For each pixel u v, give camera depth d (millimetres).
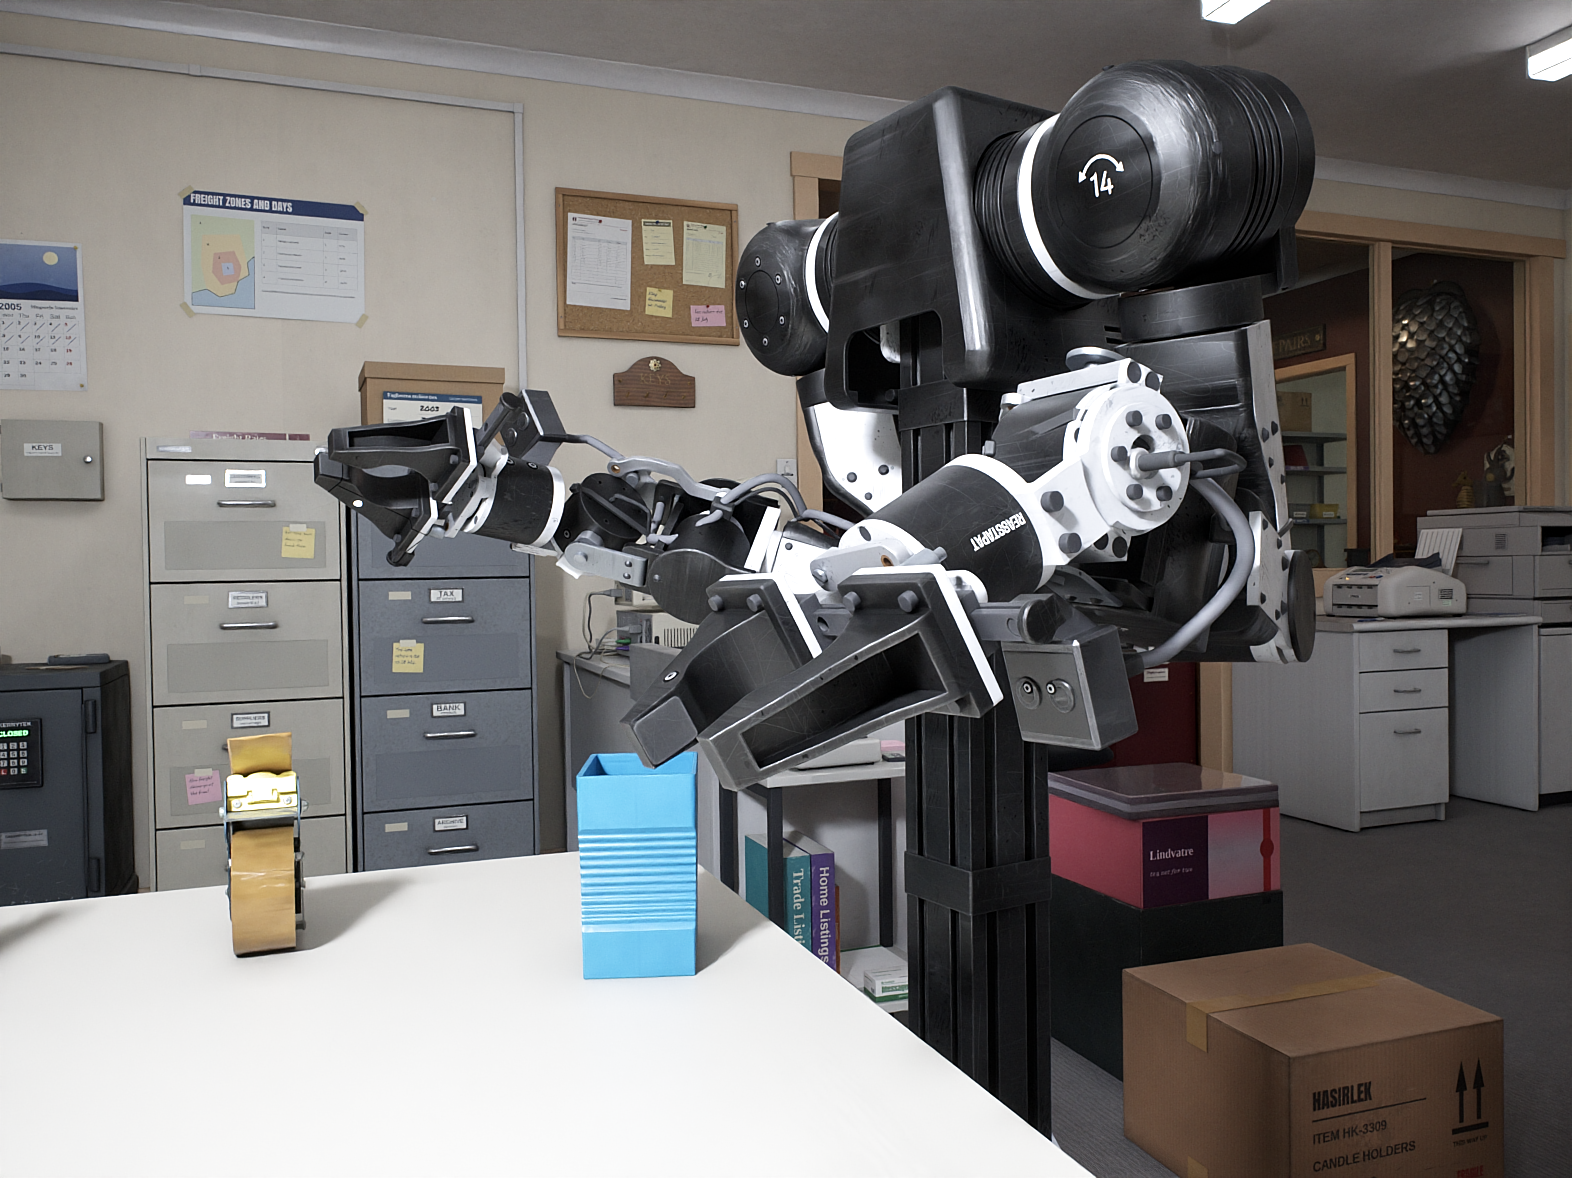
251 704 3076
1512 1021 2572
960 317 643
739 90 4160
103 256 3508
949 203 650
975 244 643
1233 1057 1813
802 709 357
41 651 3463
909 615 351
